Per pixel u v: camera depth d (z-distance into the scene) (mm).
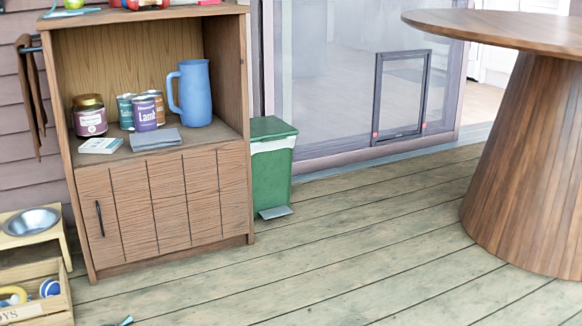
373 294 1346
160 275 1437
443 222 1728
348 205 1867
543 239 1377
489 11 1809
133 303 1307
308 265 1487
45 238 1354
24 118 1502
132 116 1507
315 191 1987
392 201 1895
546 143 1342
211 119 1571
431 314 1256
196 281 1410
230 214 1495
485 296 1317
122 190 1300
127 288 1372
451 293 1338
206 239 1487
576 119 1273
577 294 1295
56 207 1517
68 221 1699
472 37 1079
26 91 1174
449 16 1478
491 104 3292
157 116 1546
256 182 1698
